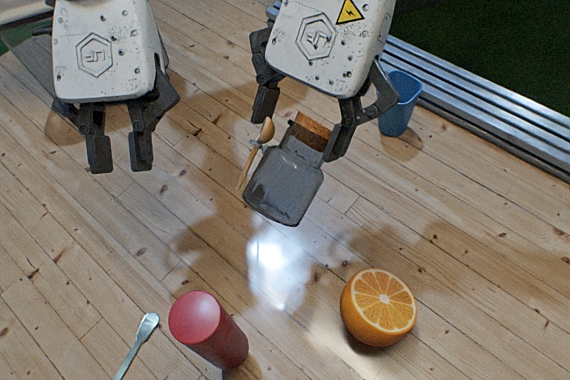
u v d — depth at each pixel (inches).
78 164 30.82
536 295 23.21
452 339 22.46
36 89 35.28
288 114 31.43
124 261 26.54
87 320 24.82
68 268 26.65
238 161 29.67
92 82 16.14
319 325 23.47
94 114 17.83
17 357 24.10
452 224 25.79
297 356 22.75
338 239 25.98
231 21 37.48
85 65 16.15
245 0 38.82
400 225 26.08
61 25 16.16
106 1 15.77
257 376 22.42
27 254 27.42
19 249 27.67
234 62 34.79
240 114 31.86
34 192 29.90
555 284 23.42
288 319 23.79
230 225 27.15
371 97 31.54
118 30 15.80
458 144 28.71
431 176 27.64
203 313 16.10
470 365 21.75
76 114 17.25
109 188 29.49
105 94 16.12
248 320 23.97
